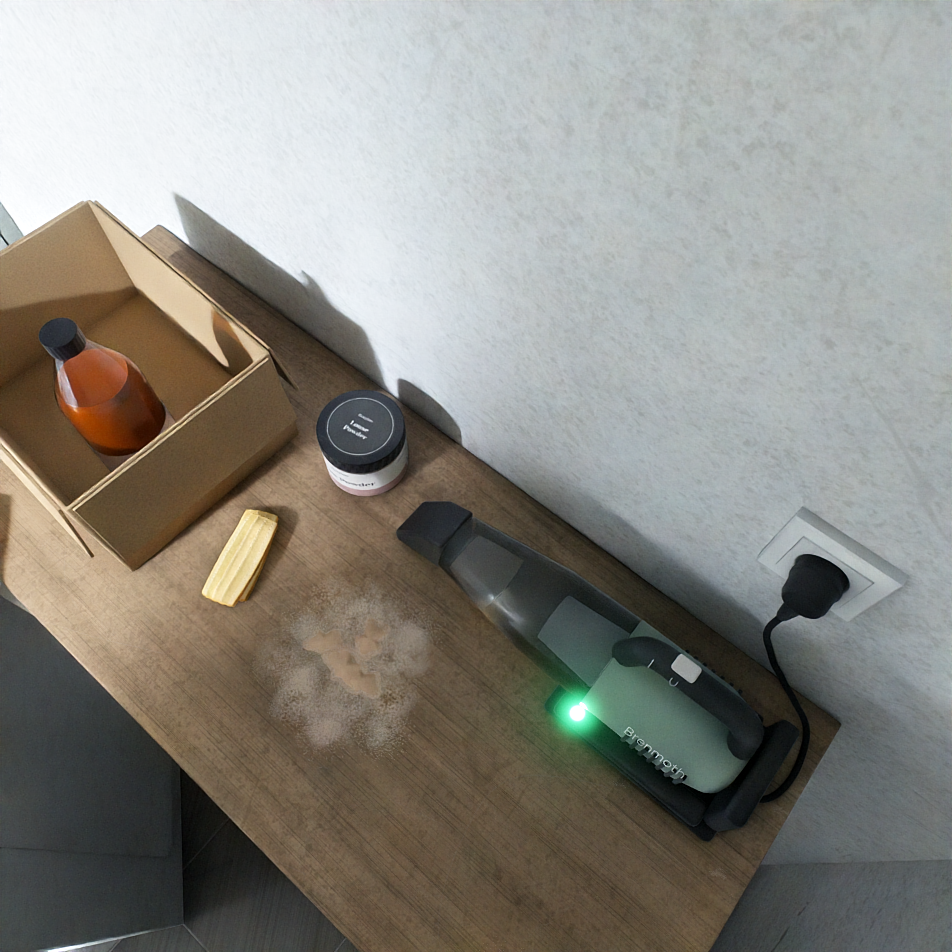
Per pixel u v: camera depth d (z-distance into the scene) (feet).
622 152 1.391
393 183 1.940
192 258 3.221
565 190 1.555
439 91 1.595
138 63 2.400
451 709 2.383
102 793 3.489
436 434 2.837
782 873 3.828
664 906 2.142
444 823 2.234
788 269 1.331
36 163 3.923
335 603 2.537
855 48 1.015
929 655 1.845
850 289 1.278
